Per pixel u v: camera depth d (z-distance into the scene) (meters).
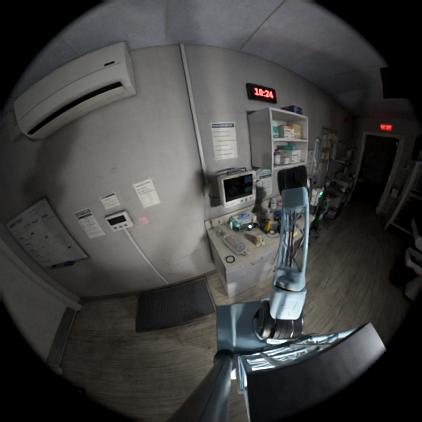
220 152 0.846
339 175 1.561
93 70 0.214
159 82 0.492
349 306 0.533
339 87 0.603
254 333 0.272
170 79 0.503
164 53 0.390
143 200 0.806
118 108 0.482
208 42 0.396
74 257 0.720
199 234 1.119
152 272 1.154
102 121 0.476
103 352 0.457
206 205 1.006
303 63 0.479
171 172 0.796
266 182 1.122
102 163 0.590
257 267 0.912
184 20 0.203
